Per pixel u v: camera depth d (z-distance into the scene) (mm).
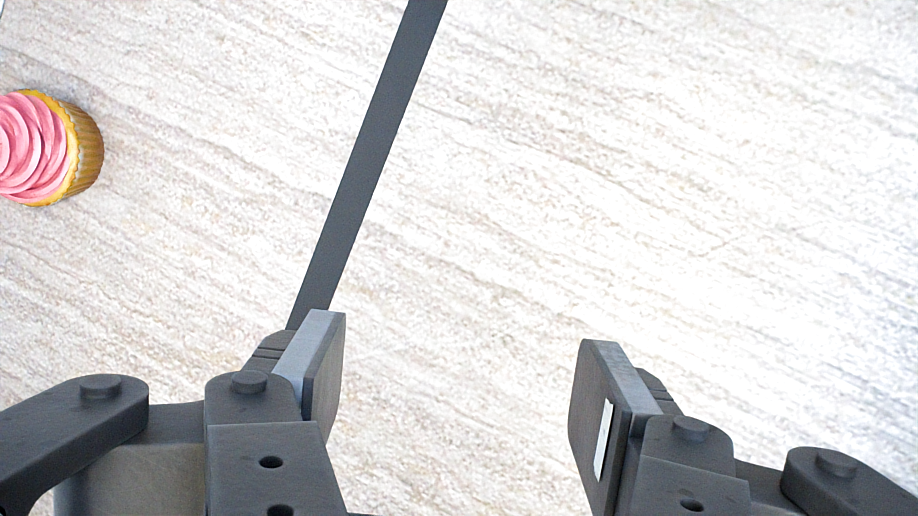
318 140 402
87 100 439
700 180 353
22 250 464
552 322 380
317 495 71
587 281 373
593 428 131
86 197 447
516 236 380
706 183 352
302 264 414
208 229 427
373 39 387
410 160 390
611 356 137
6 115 390
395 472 414
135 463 96
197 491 100
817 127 337
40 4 439
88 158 424
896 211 332
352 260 406
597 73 359
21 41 446
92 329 457
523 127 372
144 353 449
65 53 439
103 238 447
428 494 410
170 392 448
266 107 408
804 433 354
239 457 76
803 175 341
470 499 404
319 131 402
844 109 333
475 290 389
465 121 380
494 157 378
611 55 357
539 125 370
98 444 90
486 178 380
